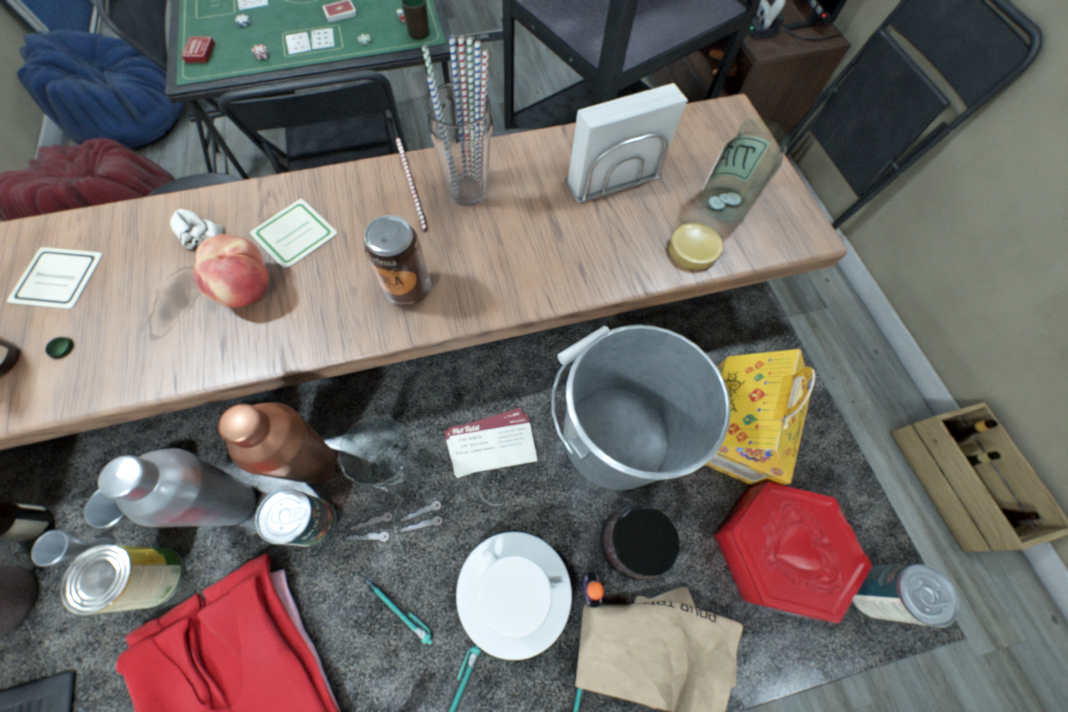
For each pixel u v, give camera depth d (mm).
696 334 802
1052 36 1193
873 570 610
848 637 621
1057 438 1372
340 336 620
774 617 629
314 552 657
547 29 1515
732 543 624
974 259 1481
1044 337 1349
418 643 614
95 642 611
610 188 723
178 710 562
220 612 597
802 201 721
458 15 2645
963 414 1586
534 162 749
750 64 2019
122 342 614
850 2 1687
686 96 2114
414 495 690
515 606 548
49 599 631
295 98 1250
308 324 627
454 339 626
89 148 1850
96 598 543
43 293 641
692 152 761
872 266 1836
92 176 1705
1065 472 1372
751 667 606
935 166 1531
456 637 617
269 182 728
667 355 628
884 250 1772
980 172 1412
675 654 576
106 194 1699
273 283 653
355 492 691
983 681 1377
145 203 709
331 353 610
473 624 600
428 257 673
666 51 1474
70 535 599
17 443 587
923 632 624
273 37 1434
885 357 1802
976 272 1483
